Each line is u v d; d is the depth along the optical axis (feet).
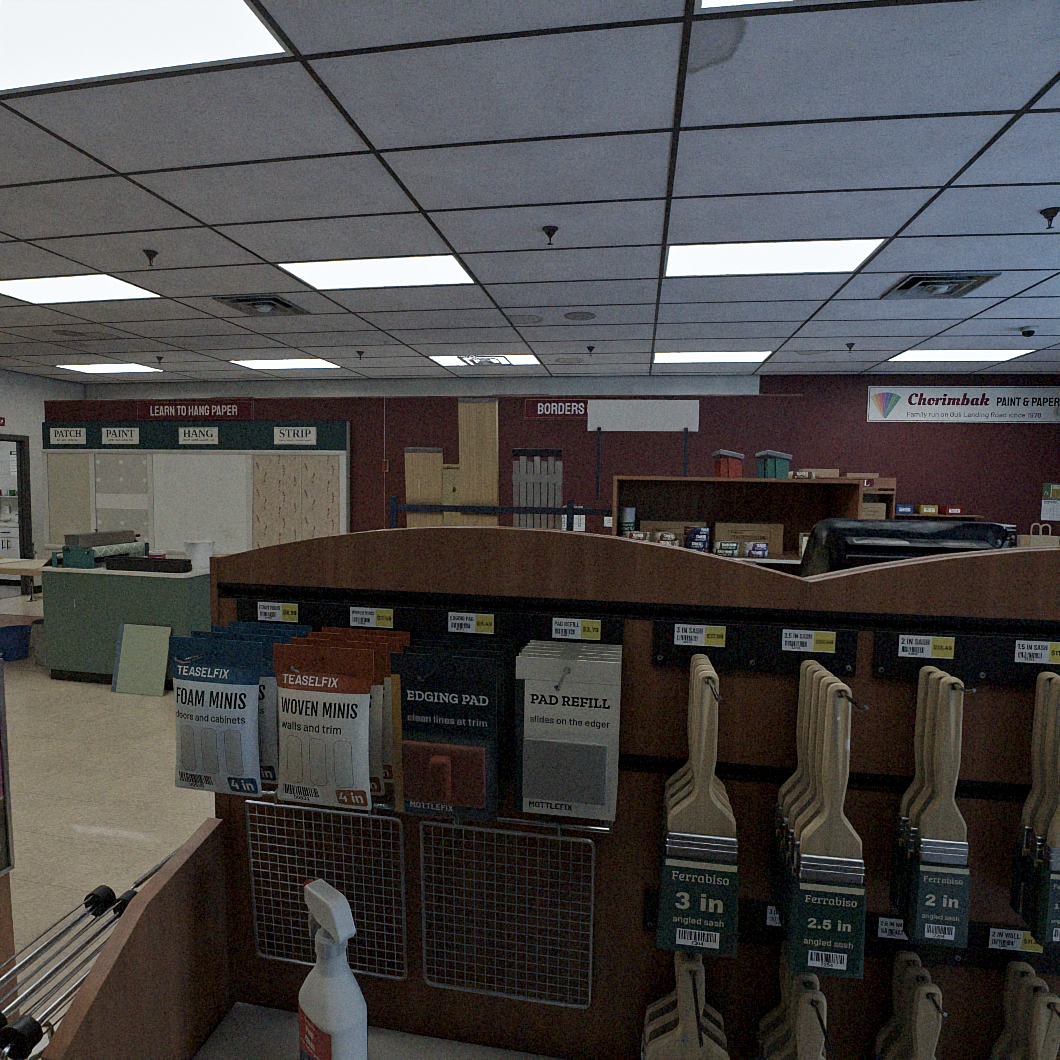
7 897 5.824
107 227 11.421
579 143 8.430
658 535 10.994
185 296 15.829
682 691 2.699
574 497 20.192
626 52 6.586
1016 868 2.436
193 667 2.544
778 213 10.450
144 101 7.524
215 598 3.039
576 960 2.779
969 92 7.047
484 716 2.419
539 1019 2.903
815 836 2.184
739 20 6.069
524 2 5.904
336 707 2.416
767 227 11.036
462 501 13.156
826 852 2.179
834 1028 2.678
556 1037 2.894
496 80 7.102
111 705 14.818
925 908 2.300
